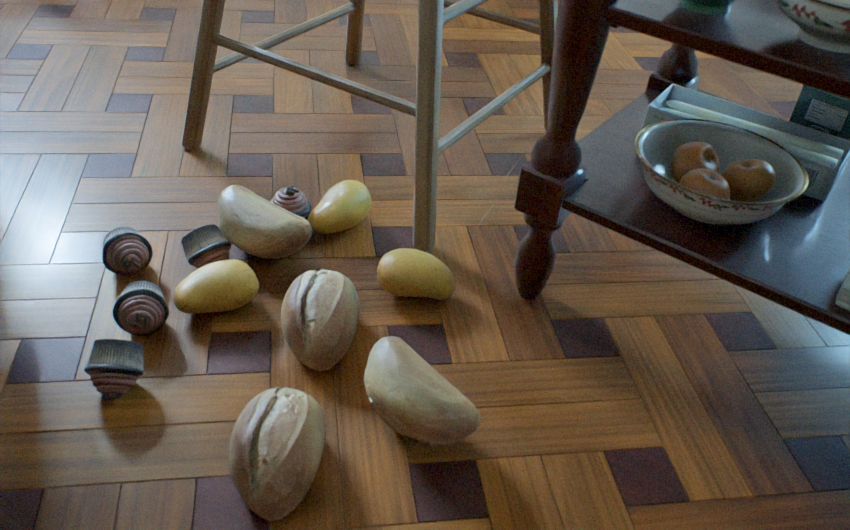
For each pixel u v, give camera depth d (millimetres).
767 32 824
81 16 1800
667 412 979
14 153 1321
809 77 759
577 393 992
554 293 1147
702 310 1144
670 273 1209
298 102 1553
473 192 1345
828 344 1108
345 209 1181
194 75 1297
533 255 1070
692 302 1157
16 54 1617
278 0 1983
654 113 1116
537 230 1046
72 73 1571
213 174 1321
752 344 1094
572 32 878
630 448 929
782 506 881
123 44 1699
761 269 905
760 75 1861
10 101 1460
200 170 1327
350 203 1186
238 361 986
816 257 934
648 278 1194
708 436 953
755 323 1131
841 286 876
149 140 1391
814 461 937
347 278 1028
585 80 914
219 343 1008
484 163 1426
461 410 851
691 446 939
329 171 1359
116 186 1269
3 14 1772
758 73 1869
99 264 1112
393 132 1489
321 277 1005
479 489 864
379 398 862
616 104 1669
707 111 1136
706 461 923
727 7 856
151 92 1535
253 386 955
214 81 1595
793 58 771
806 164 1030
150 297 981
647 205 994
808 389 1034
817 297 872
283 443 796
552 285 1161
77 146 1355
